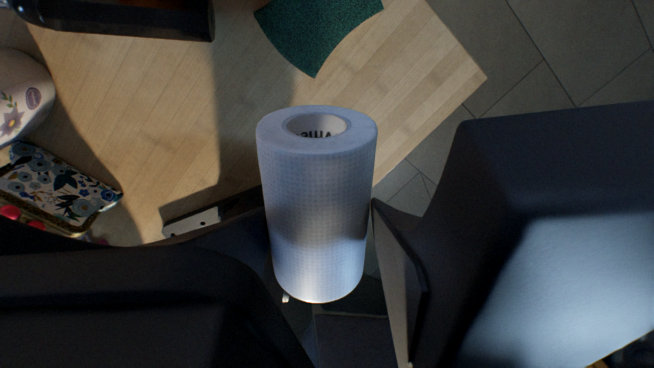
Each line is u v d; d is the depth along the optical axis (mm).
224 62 278
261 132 105
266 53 278
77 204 296
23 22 246
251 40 271
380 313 1880
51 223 270
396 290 77
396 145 344
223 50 273
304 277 124
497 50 1098
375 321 1363
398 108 321
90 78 273
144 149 314
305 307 1766
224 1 253
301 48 254
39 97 252
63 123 291
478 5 1012
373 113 321
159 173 330
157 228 369
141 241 377
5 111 220
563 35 1095
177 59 272
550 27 1075
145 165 323
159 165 325
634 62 1181
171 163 325
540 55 1125
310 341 1278
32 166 283
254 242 124
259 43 273
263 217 137
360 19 247
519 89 1188
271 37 247
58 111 285
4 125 224
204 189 347
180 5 227
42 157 294
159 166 326
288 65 286
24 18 222
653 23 1109
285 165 97
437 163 1331
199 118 303
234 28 264
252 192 344
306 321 1839
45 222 268
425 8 273
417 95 315
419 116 328
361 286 1721
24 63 245
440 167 1344
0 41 251
